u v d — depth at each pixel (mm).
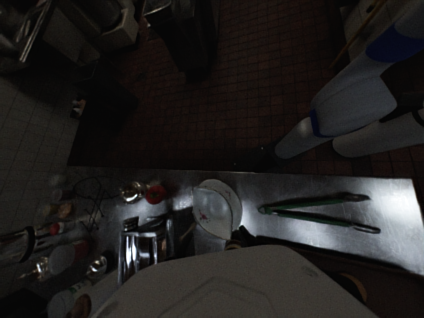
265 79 1446
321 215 336
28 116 1564
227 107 1505
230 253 57
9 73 1431
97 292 344
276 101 1354
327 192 343
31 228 571
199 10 1230
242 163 1298
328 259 309
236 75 1567
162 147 1645
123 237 360
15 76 1469
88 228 549
